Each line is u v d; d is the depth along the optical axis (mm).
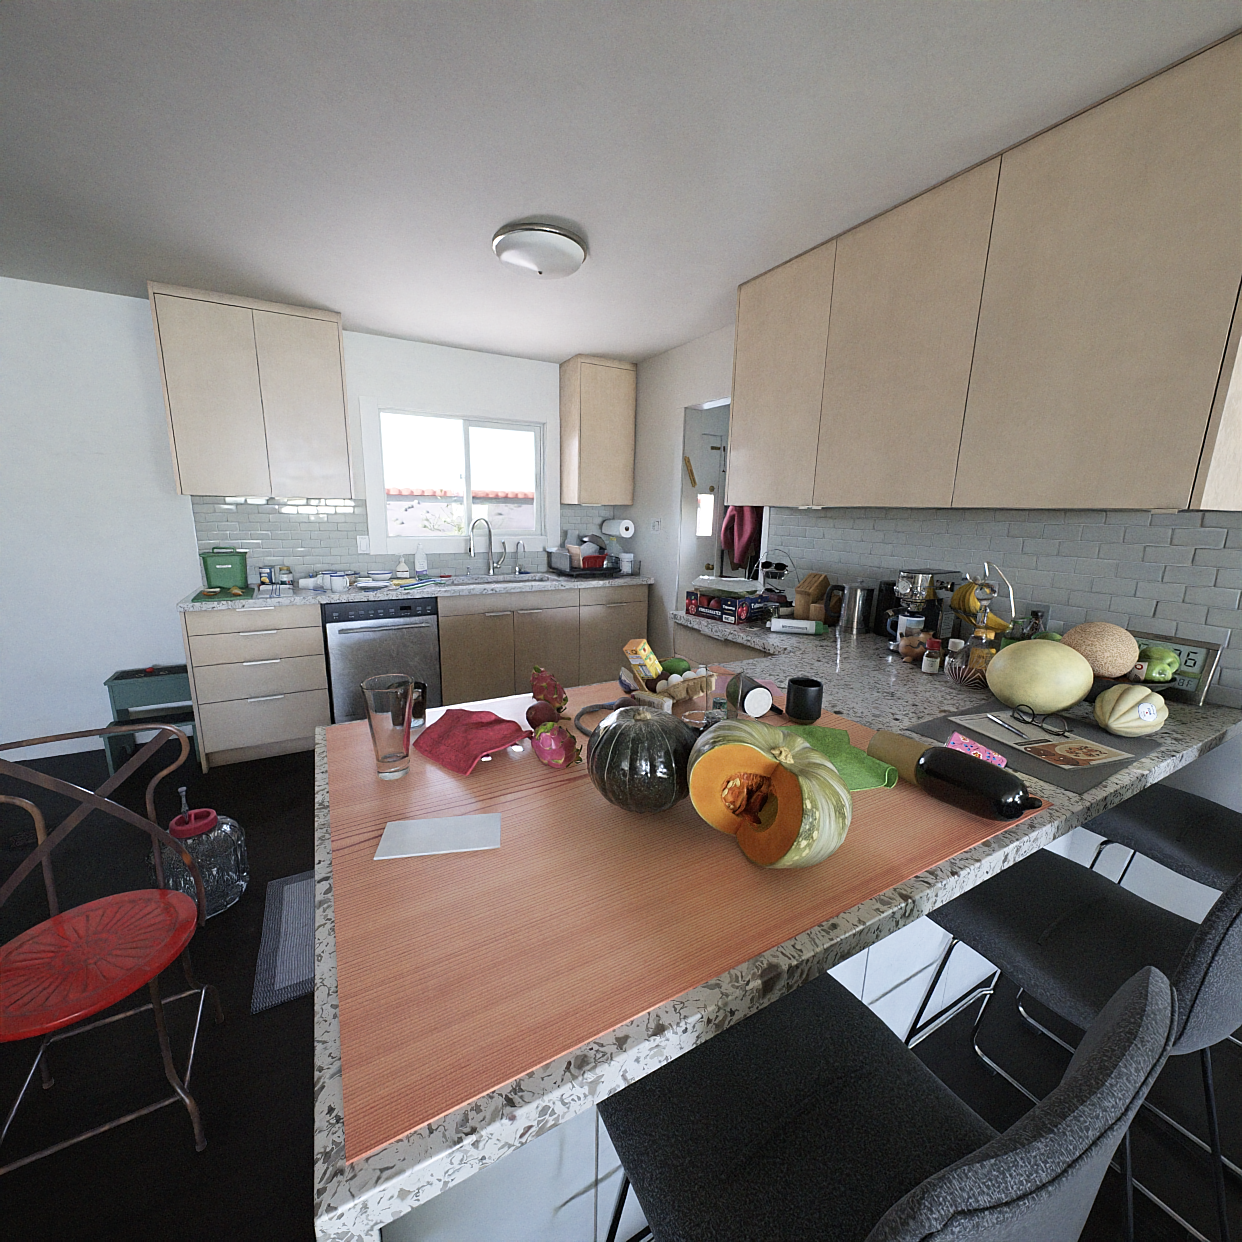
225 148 1582
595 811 883
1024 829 861
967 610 1760
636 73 1280
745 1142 642
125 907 1272
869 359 1923
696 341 3262
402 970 575
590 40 1192
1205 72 1174
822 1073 722
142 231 2083
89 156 1632
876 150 1535
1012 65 1236
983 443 1620
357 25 1166
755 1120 665
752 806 799
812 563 2618
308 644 2913
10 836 2245
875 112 1389
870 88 1311
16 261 2372
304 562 3352
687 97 1351
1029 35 1158
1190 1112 1289
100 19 1164
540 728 970
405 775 988
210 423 2756
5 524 2699
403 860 752
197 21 1164
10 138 1557
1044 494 1495
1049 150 1423
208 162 1649
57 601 2845
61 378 2698
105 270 2448
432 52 1232
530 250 2036
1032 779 1025
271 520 3228
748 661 1788
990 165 1545
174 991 1553
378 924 637
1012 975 912
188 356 2666
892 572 2253
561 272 2208
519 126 1466
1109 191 1326
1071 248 1400
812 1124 667
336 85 1335
